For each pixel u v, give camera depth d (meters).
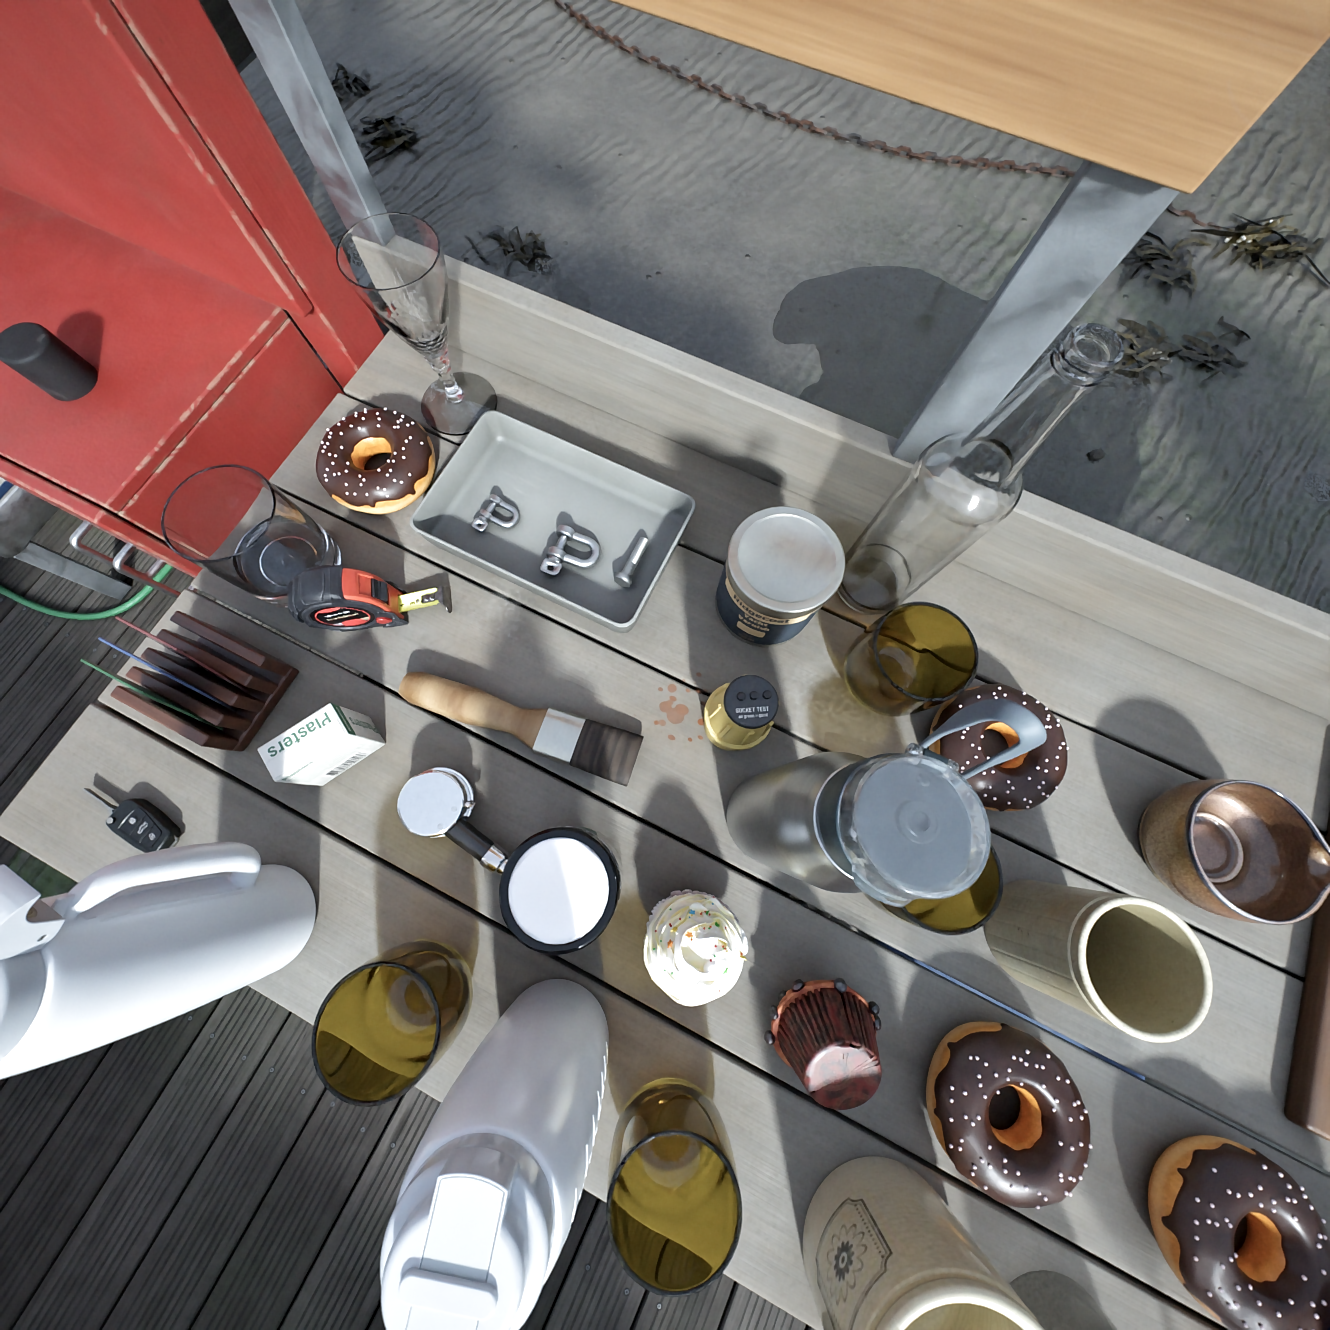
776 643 0.474
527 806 0.444
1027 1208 0.376
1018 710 0.205
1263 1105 0.394
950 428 0.386
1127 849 0.441
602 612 0.487
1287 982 0.415
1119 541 0.414
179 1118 1.094
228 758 0.452
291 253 0.520
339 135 0.408
